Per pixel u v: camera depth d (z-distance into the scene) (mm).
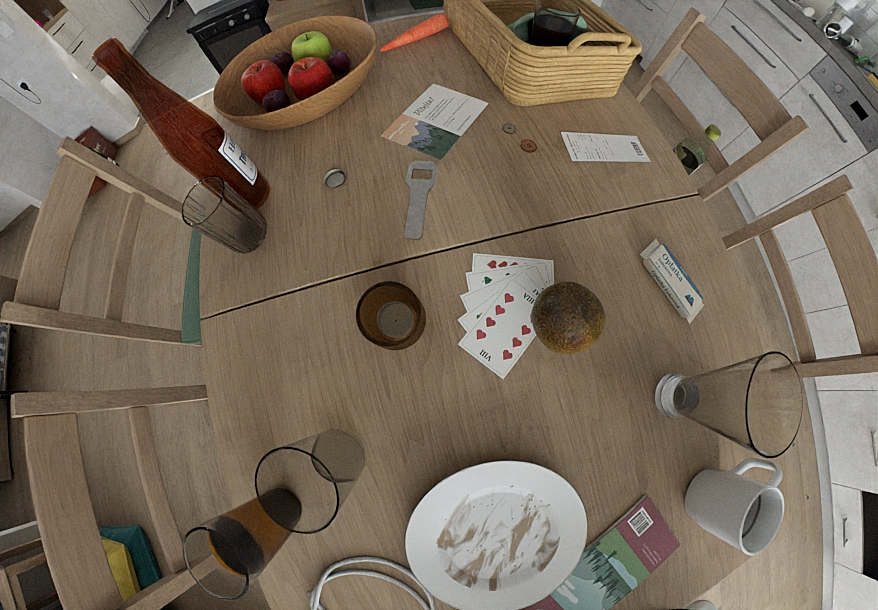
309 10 995
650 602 213
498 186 362
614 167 376
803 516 743
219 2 942
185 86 1545
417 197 355
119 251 447
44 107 821
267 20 950
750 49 783
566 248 340
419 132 387
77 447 235
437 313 319
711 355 302
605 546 238
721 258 339
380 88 417
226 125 408
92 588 149
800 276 911
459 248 339
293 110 331
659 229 350
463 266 333
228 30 986
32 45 524
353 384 298
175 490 844
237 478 262
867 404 580
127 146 1399
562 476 270
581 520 239
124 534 680
